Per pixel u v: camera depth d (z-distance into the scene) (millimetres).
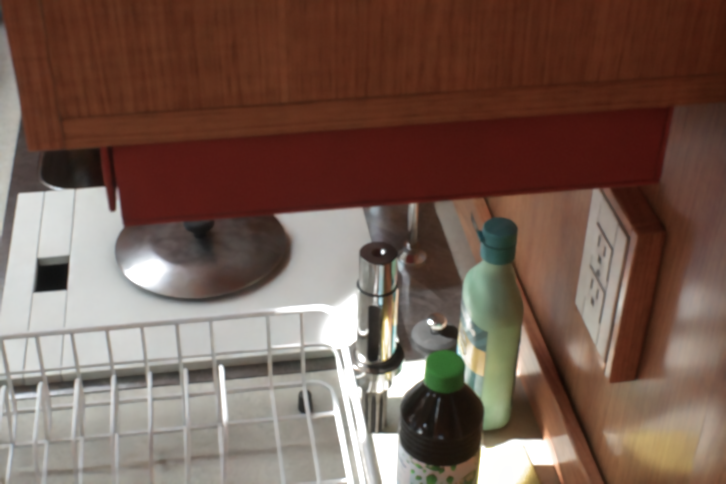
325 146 604
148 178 600
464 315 1009
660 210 769
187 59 554
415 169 621
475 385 1019
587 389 955
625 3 570
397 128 604
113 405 936
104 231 1271
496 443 1037
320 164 610
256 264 1206
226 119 576
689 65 597
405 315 1177
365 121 589
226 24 546
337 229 1276
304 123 584
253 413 1066
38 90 552
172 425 1053
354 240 1260
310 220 1290
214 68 559
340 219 1291
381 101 583
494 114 597
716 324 697
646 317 804
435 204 1339
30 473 1006
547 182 639
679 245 743
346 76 572
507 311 969
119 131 572
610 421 904
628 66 592
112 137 573
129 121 569
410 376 1107
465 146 616
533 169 632
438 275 1230
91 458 1021
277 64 562
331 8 549
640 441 842
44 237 1262
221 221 1258
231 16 544
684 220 732
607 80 595
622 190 799
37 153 1421
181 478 1002
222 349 1117
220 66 558
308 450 1029
